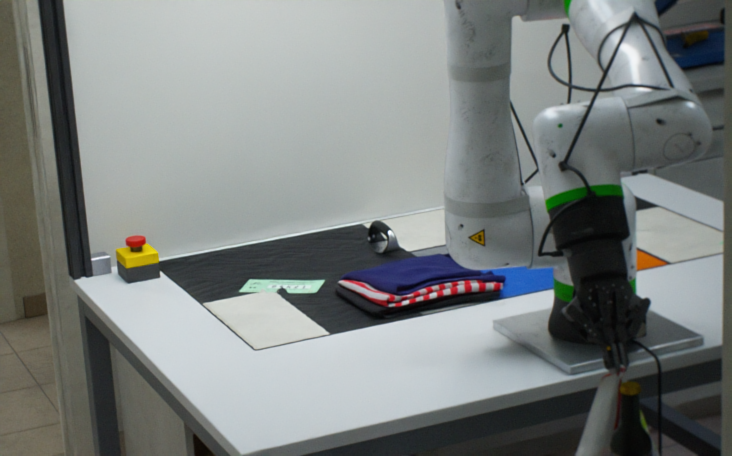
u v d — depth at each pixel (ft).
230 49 11.008
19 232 17.442
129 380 13.509
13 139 17.171
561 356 8.854
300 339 9.525
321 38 11.220
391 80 11.484
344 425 8.332
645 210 11.390
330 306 10.016
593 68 12.035
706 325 9.263
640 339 9.001
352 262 10.791
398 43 11.433
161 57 10.852
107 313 10.210
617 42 7.835
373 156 11.579
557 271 9.051
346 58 11.322
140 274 10.734
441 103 11.666
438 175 11.800
